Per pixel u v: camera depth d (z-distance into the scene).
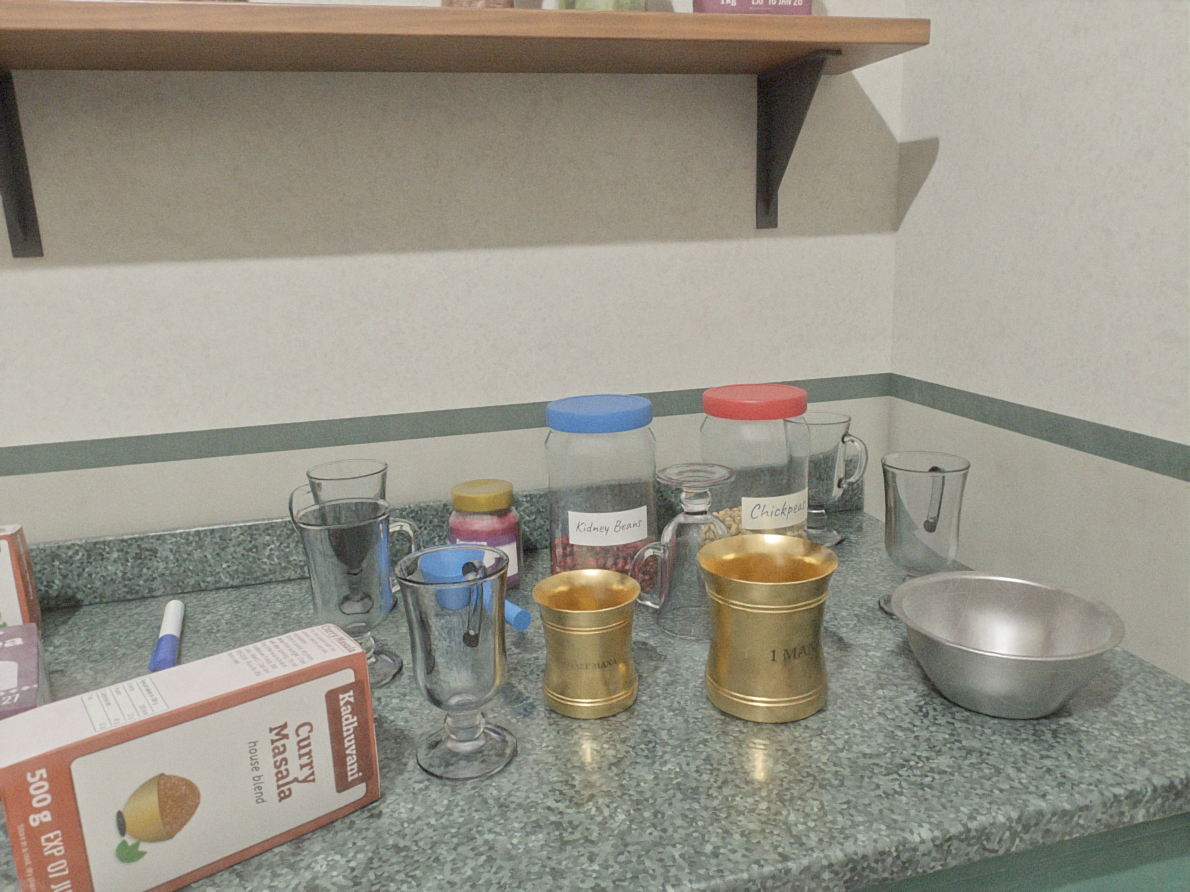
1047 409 0.863
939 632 0.737
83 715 0.488
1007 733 0.630
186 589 0.940
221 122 0.867
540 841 0.536
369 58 0.821
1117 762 0.592
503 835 0.543
